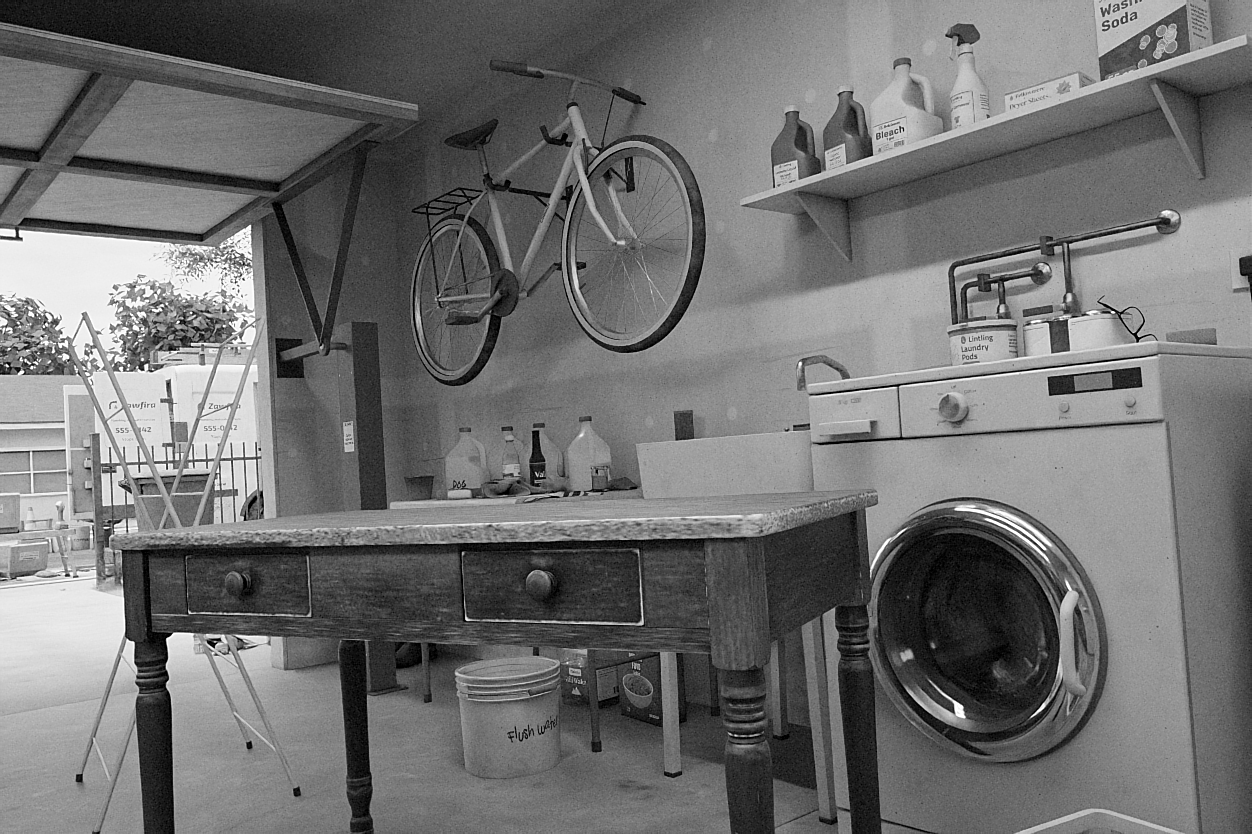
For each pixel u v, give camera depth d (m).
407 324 4.896
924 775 1.849
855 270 2.858
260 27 3.650
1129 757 1.564
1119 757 1.576
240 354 14.237
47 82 2.967
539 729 2.744
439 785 2.683
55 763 3.136
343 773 2.846
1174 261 2.204
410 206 4.846
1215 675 1.574
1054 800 1.659
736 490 2.387
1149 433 1.530
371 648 3.878
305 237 4.657
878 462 1.911
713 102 3.273
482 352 3.731
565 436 3.932
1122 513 1.564
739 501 1.599
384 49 3.908
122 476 13.095
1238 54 1.912
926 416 1.824
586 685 3.409
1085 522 1.609
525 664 2.987
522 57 4.070
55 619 6.808
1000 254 2.478
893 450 1.885
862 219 2.836
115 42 3.693
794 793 2.446
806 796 2.419
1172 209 2.203
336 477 4.673
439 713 3.485
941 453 1.807
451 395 4.591
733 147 3.210
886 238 2.776
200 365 13.894
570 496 3.012
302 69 4.048
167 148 3.614
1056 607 1.602
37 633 6.162
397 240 4.955
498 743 2.711
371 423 3.944
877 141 2.547
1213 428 1.639
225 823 2.484
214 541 1.683
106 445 12.993
